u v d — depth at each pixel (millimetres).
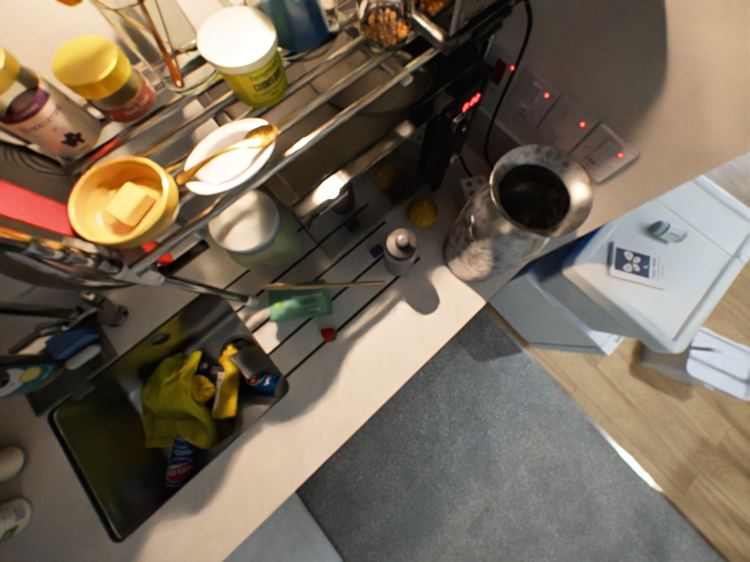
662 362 1347
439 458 1357
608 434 1386
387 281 652
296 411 583
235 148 306
